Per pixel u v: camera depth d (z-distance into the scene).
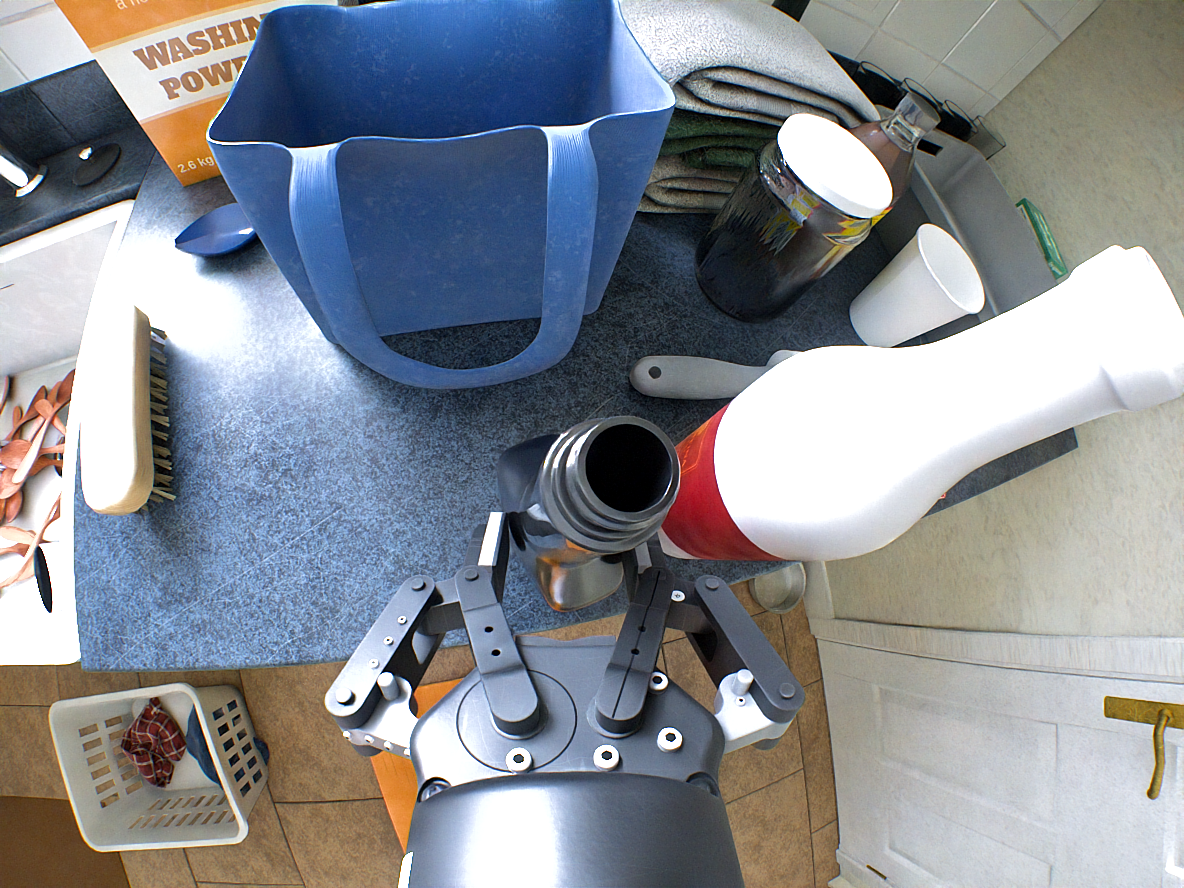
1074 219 0.425
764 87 0.253
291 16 0.142
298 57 0.165
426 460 0.281
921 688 0.850
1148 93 0.254
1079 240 0.427
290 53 0.161
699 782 0.088
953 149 0.445
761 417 0.146
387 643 0.116
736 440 0.159
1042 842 0.462
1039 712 0.540
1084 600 0.482
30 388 0.365
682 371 0.297
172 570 0.218
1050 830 0.454
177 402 0.244
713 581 0.150
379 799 0.893
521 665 0.110
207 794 0.723
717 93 0.257
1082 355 0.058
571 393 0.315
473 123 0.247
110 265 0.256
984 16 0.325
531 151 0.178
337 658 0.237
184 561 0.223
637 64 0.175
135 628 0.199
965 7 0.320
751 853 1.051
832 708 1.187
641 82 0.178
